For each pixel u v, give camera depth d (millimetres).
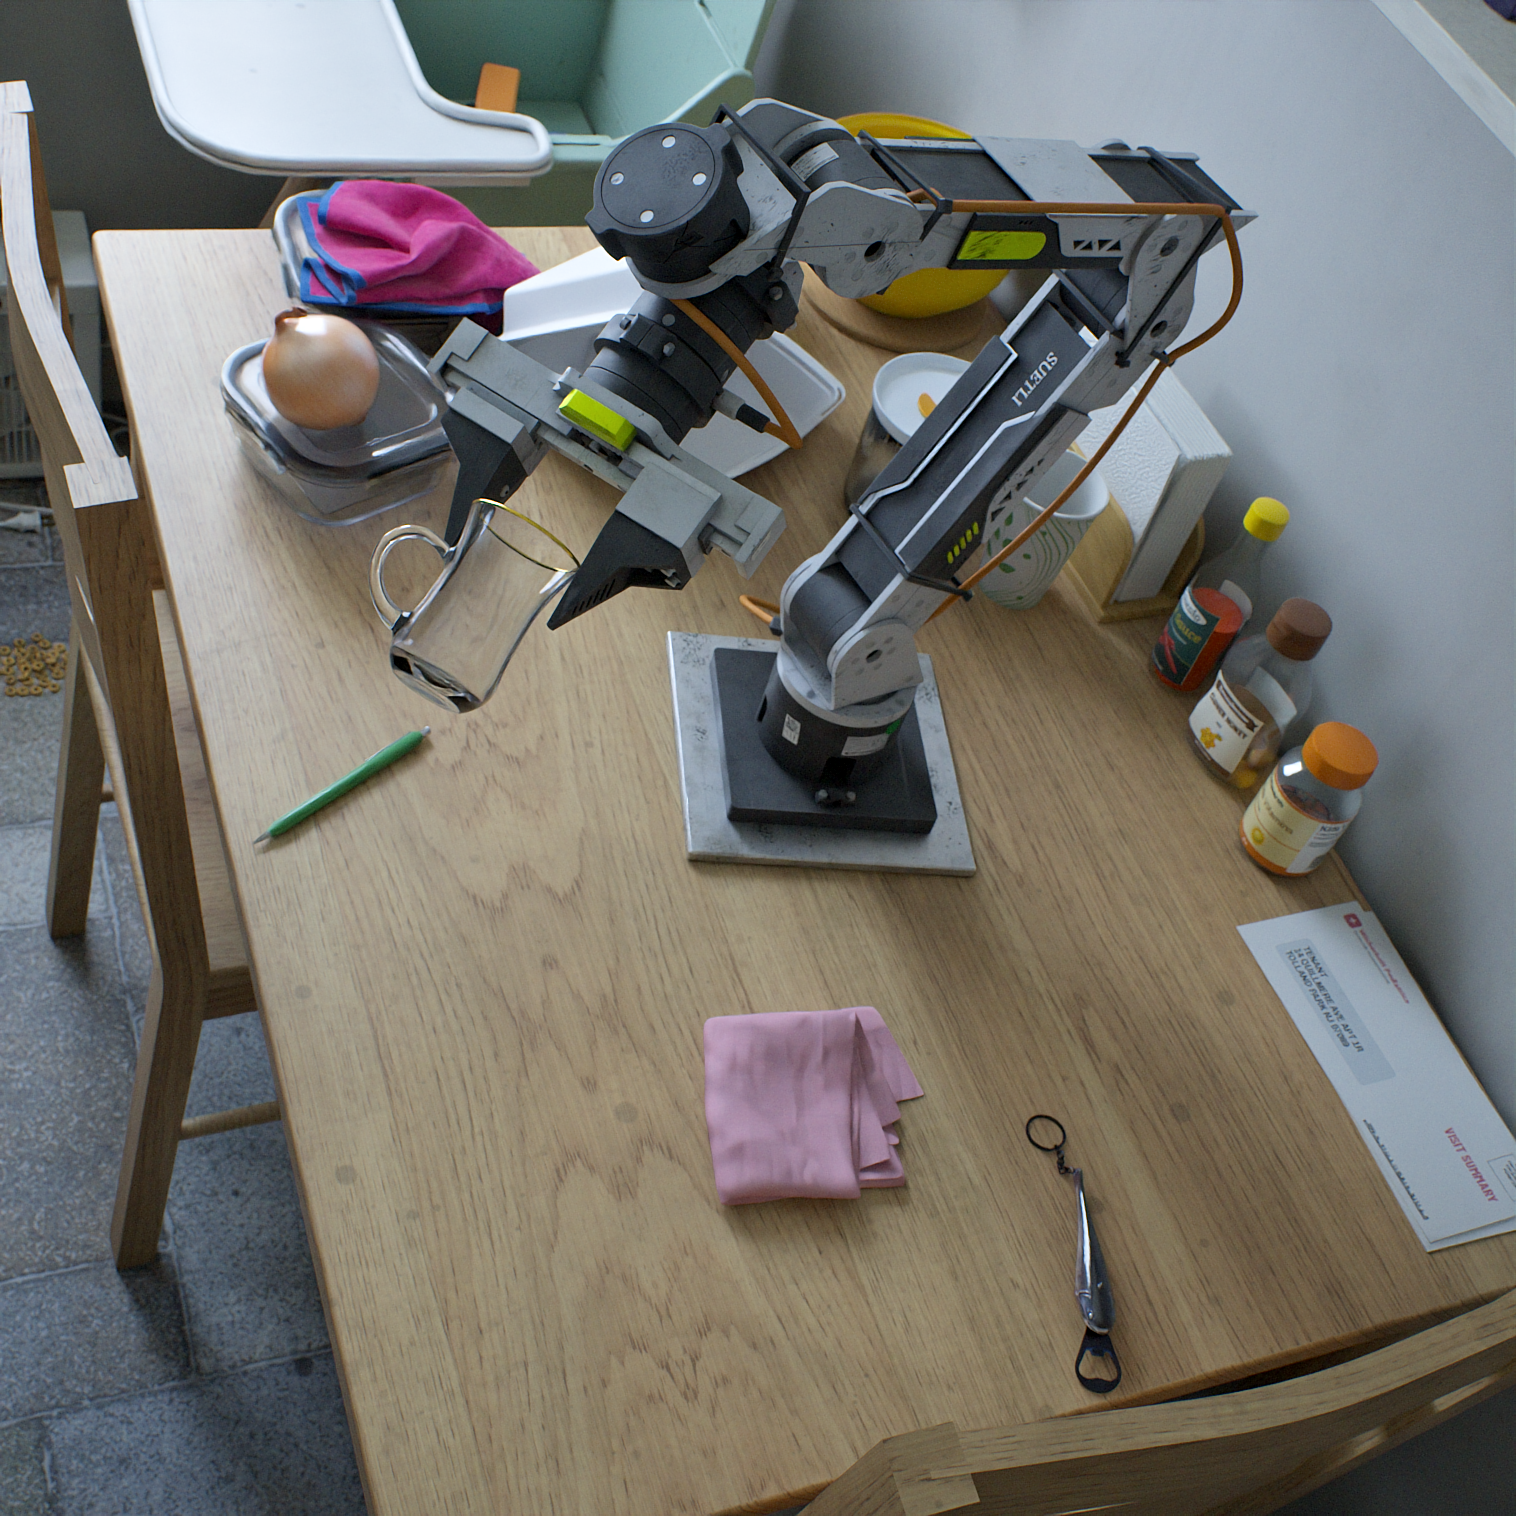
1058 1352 1093
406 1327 1014
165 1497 1646
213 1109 1885
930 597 1204
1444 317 1269
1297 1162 1216
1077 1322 1108
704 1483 998
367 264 1451
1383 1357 910
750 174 900
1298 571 1432
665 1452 1003
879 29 1925
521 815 1249
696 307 909
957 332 1691
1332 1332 1143
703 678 1351
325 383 1292
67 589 2263
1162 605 1519
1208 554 1529
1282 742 1471
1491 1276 1195
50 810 2062
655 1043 1162
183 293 1500
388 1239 1043
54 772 2094
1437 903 1336
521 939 1187
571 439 922
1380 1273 1178
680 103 1940
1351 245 1342
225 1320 1755
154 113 2207
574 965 1184
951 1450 830
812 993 1213
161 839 1311
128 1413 1683
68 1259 1757
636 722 1324
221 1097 1895
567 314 1403
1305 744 1325
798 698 1251
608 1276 1059
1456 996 1329
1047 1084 1210
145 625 1152
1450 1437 1384
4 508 2321
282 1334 1759
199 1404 1702
